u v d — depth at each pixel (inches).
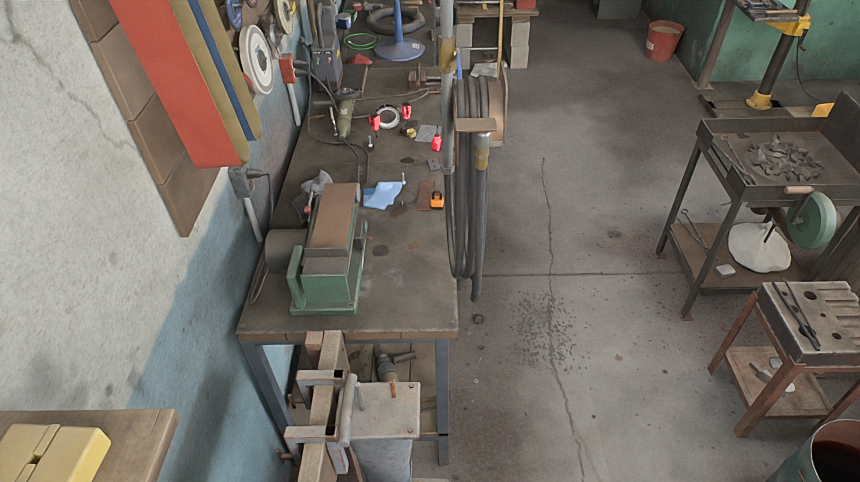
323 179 75.41
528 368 96.20
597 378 94.55
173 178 46.64
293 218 72.48
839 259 105.31
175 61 39.11
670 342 99.76
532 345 99.71
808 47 162.77
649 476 82.26
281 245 60.35
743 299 106.84
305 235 60.92
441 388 68.27
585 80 171.98
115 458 26.28
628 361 96.95
